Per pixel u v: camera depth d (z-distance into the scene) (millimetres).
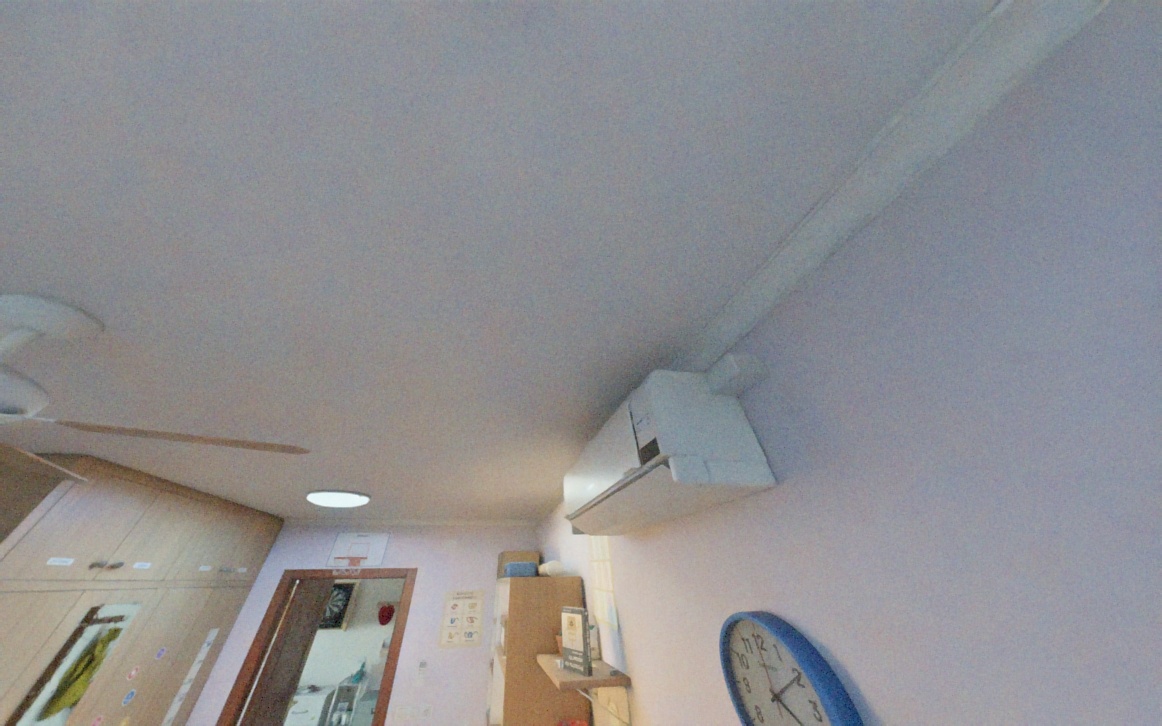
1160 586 259
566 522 2098
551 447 1481
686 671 802
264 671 2431
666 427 648
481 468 1741
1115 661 273
